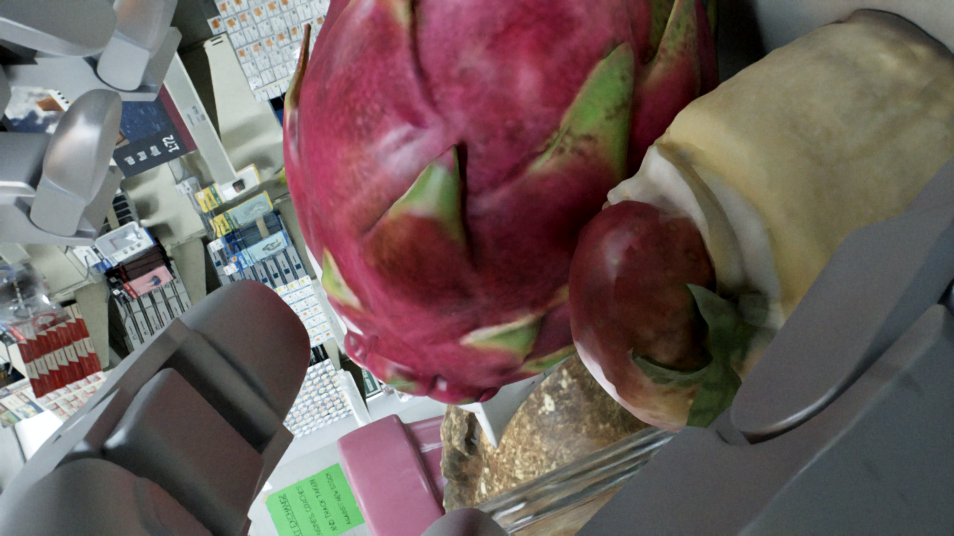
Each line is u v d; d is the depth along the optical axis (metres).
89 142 0.373
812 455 0.099
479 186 0.249
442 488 0.696
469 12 0.248
